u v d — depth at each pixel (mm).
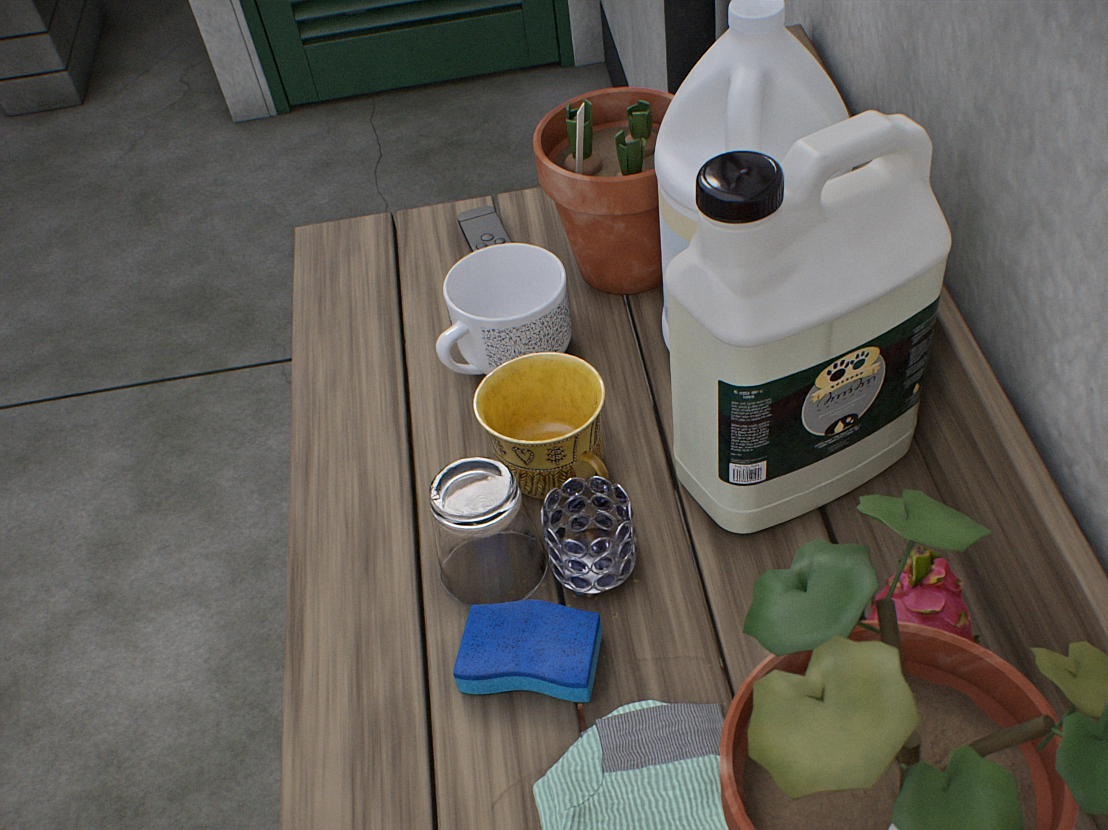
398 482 962
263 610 1985
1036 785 602
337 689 835
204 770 1794
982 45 746
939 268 774
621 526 811
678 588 865
